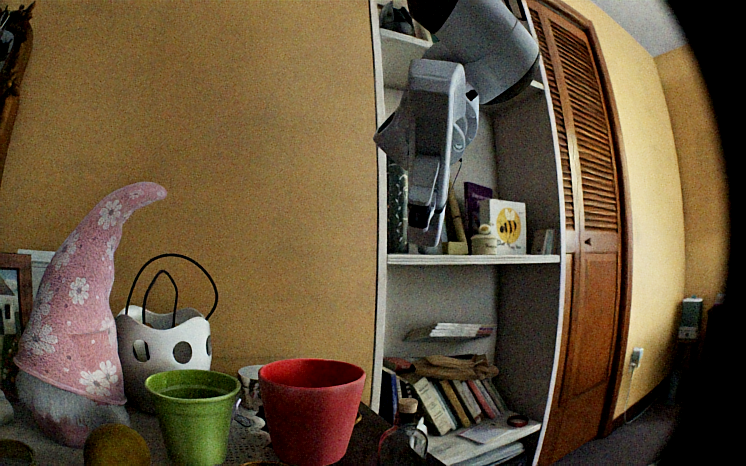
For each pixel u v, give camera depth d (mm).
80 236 354
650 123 1646
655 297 1508
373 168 734
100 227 368
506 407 964
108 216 380
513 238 903
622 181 1422
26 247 551
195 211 640
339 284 697
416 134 314
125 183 611
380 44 812
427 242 399
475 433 849
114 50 616
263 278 662
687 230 1720
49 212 568
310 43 721
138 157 620
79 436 291
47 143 573
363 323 704
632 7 1453
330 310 689
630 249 1389
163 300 614
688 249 1702
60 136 581
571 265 1283
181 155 640
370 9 770
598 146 1439
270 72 694
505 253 891
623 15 1576
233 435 393
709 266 1483
